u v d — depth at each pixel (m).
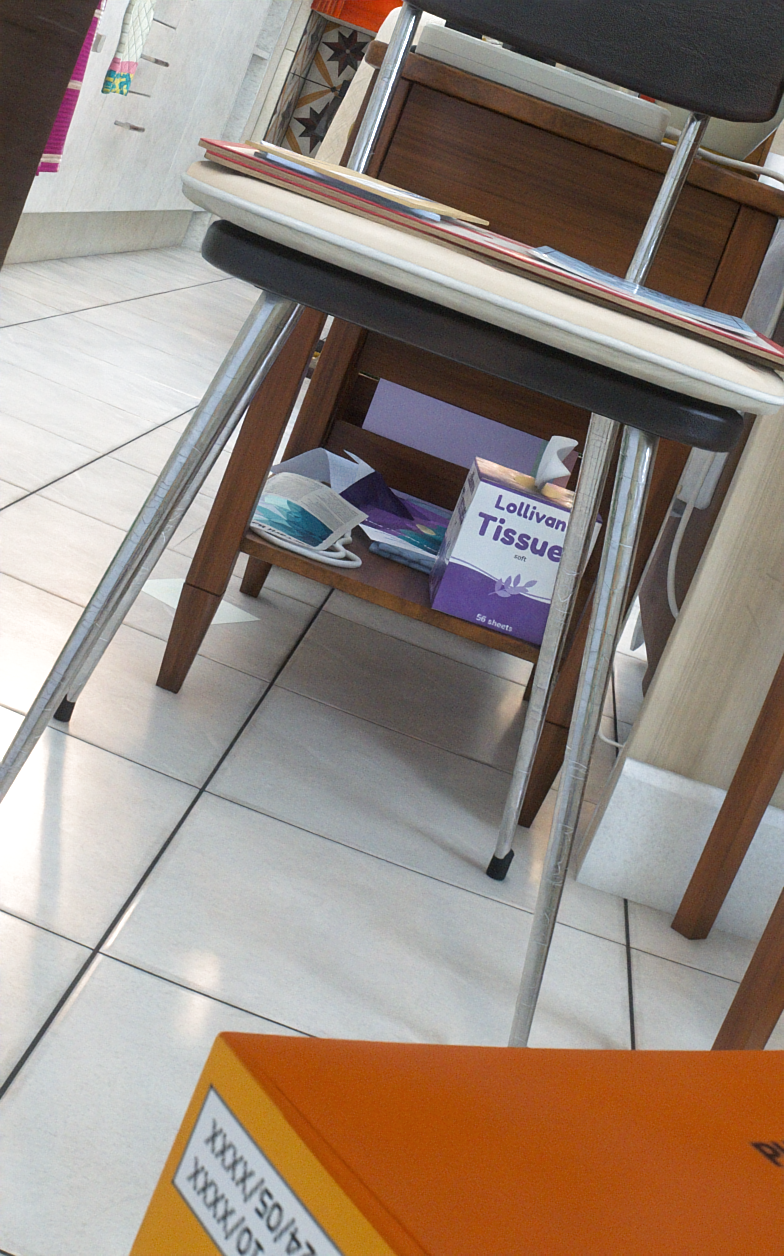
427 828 1.577
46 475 2.325
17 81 0.365
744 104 1.492
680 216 1.670
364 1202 0.177
